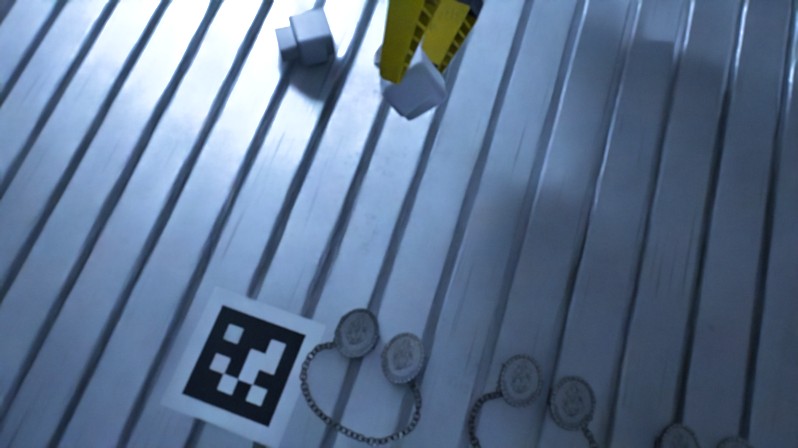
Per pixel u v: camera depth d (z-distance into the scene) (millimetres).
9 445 432
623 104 523
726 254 475
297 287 470
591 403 427
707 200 504
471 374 445
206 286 471
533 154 508
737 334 453
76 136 519
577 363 447
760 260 485
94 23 560
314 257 478
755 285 467
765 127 514
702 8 558
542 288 467
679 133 513
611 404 448
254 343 455
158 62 544
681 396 446
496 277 471
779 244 477
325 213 491
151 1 568
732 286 466
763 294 467
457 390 441
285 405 439
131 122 523
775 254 474
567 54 556
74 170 518
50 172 507
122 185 511
